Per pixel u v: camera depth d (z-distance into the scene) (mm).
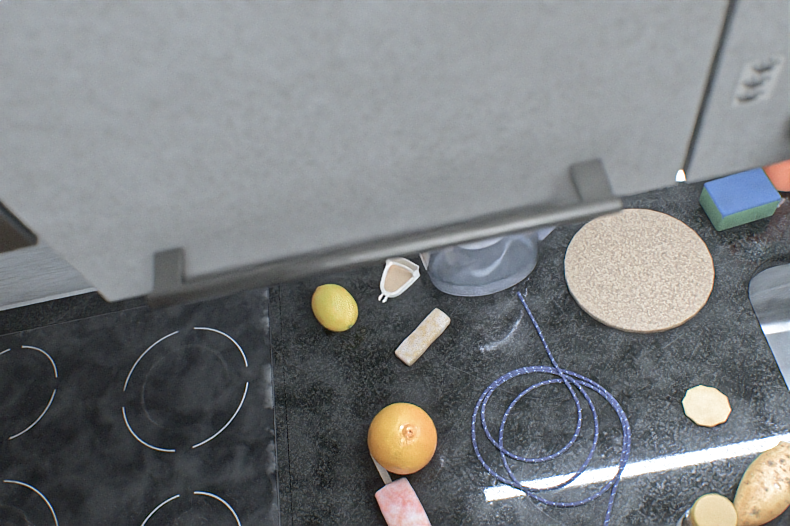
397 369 964
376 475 897
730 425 858
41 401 1030
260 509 900
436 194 465
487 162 444
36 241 454
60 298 1116
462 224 498
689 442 856
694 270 954
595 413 887
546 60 379
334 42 350
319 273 451
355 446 920
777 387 871
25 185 406
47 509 946
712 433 857
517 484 857
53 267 1053
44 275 1067
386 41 354
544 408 905
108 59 341
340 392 961
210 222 458
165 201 434
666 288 948
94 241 458
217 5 324
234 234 472
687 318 923
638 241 989
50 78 346
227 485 923
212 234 469
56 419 1011
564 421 893
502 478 867
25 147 381
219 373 1005
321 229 480
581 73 391
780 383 873
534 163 451
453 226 498
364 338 995
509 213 494
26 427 1012
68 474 966
